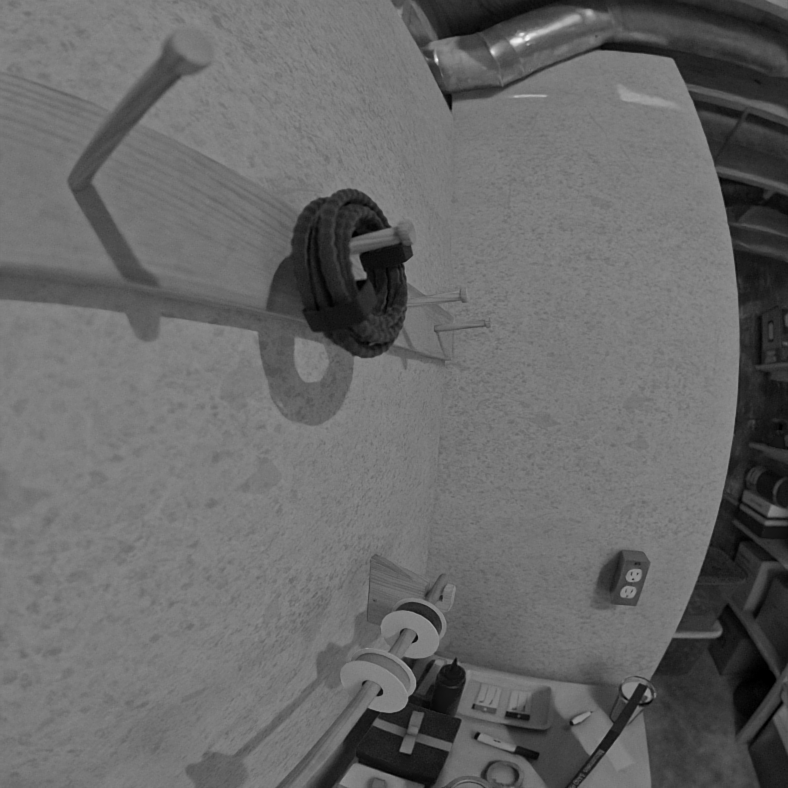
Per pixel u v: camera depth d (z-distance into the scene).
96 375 0.138
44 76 0.057
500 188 0.628
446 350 0.639
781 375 0.994
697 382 0.492
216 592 0.219
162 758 0.140
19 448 0.100
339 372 0.354
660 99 0.429
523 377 0.642
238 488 0.240
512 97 0.585
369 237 0.218
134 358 0.158
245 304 0.208
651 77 0.422
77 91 0.078
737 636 0.931
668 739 0.698
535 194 0.598
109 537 0.145
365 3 0.267
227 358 0.222
